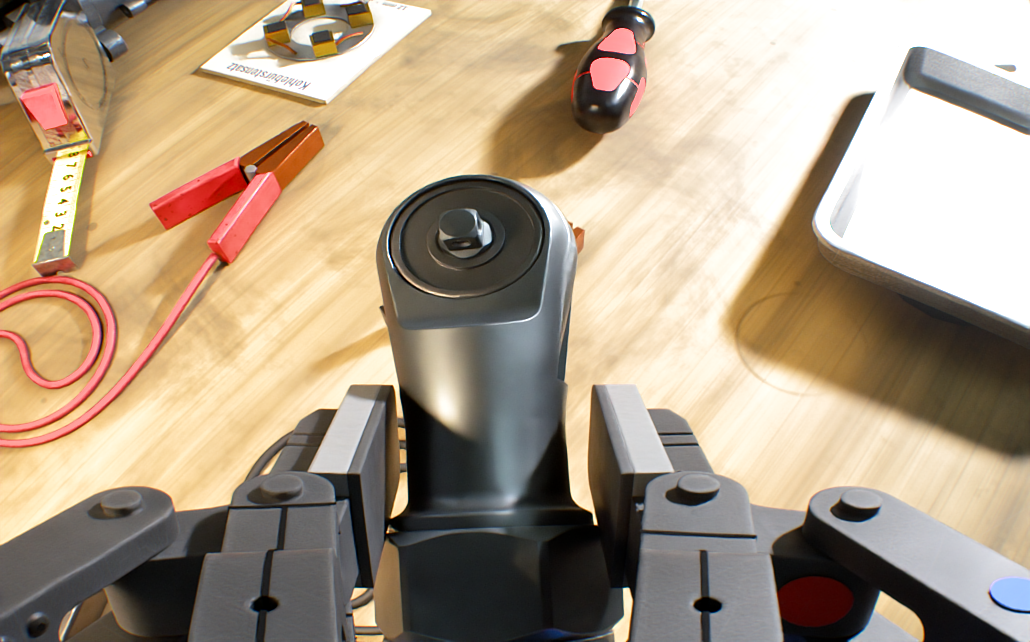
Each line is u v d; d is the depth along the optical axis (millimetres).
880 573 78
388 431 128
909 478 287
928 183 353
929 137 371
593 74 361
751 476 291
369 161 382
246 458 300
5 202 381
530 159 379
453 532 114
